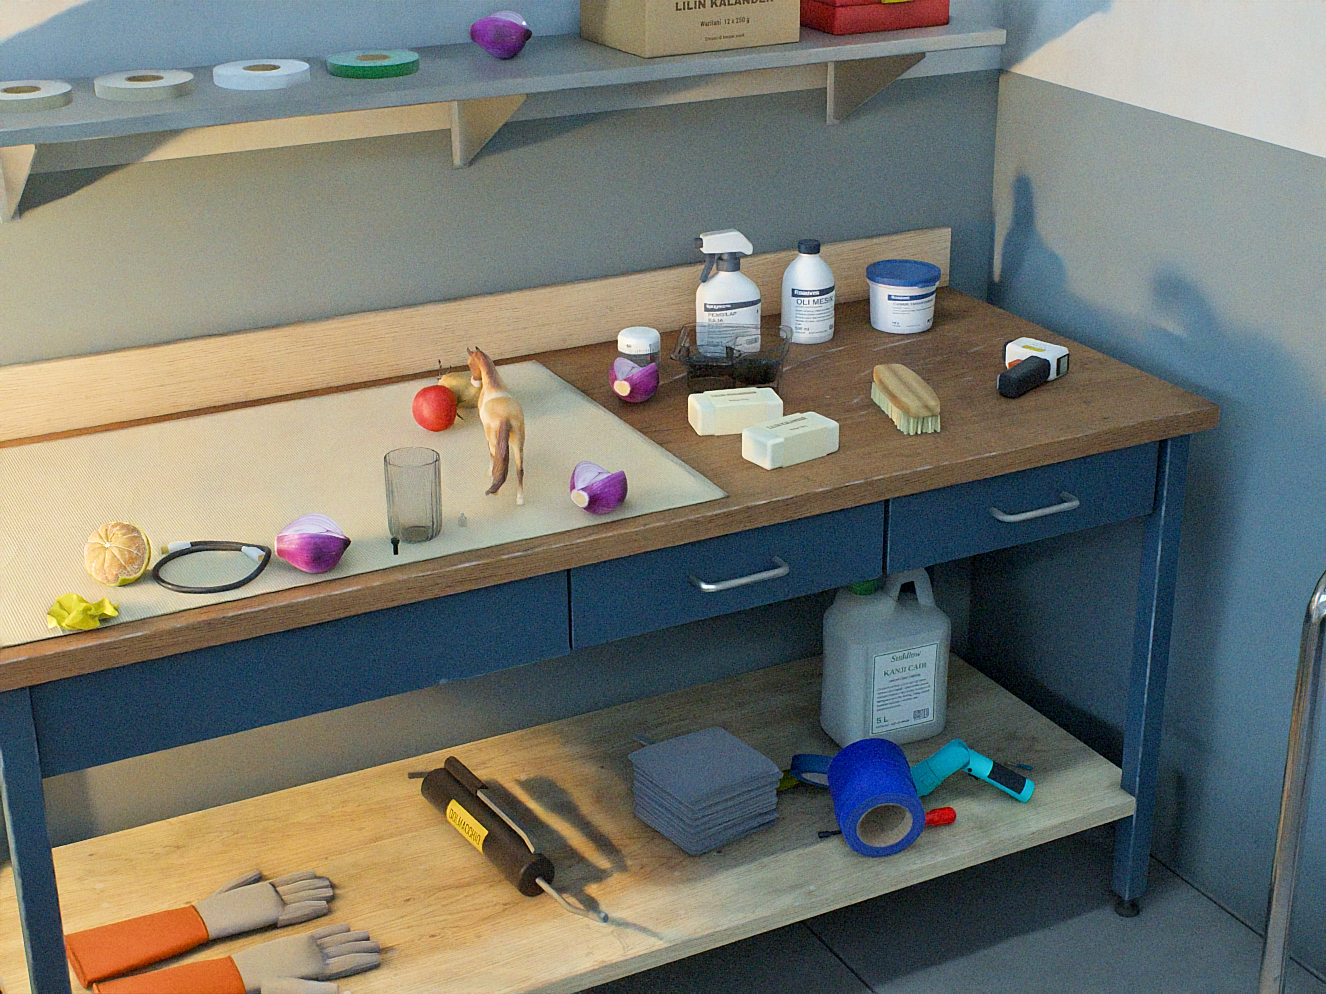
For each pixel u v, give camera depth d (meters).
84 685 2.196
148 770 3.003
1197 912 3.165
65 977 2.294
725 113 3.097
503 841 2.852
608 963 2.676
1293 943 3.060
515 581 2.415
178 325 2.797
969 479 2.662
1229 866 3.161
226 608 2.231
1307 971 3.026
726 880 2.856
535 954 2.693
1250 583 3.000
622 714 3.306
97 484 2.559
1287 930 2.134
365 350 2.913
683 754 2.980
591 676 3.331
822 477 2.587
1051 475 2.771
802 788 3.089
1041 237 3.295
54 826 2.961
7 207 2.631
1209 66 2.880
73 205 2.674
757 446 2.612
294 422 2.764
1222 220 2.913
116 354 2.741
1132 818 3.078
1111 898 3.201
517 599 2.425
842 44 2.839
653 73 2.702
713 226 3.154
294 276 2.854
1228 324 2.941
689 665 3.421
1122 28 3.029
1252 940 3.096
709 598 2.562
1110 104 3.084
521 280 3.026
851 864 2.894
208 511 2.478
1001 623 3.600
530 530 2.425
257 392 2.856
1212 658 3.107
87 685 2.198
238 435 2.719
